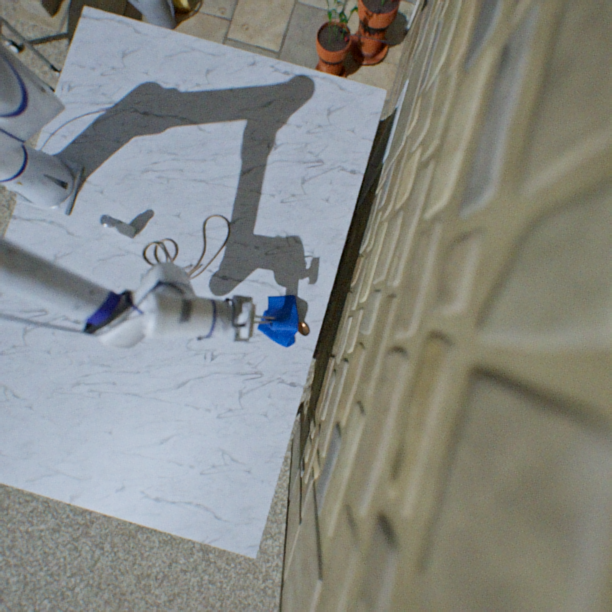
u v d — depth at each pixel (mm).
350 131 767
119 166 759
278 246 750
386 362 380
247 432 724
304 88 773
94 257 746
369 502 319
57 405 726
